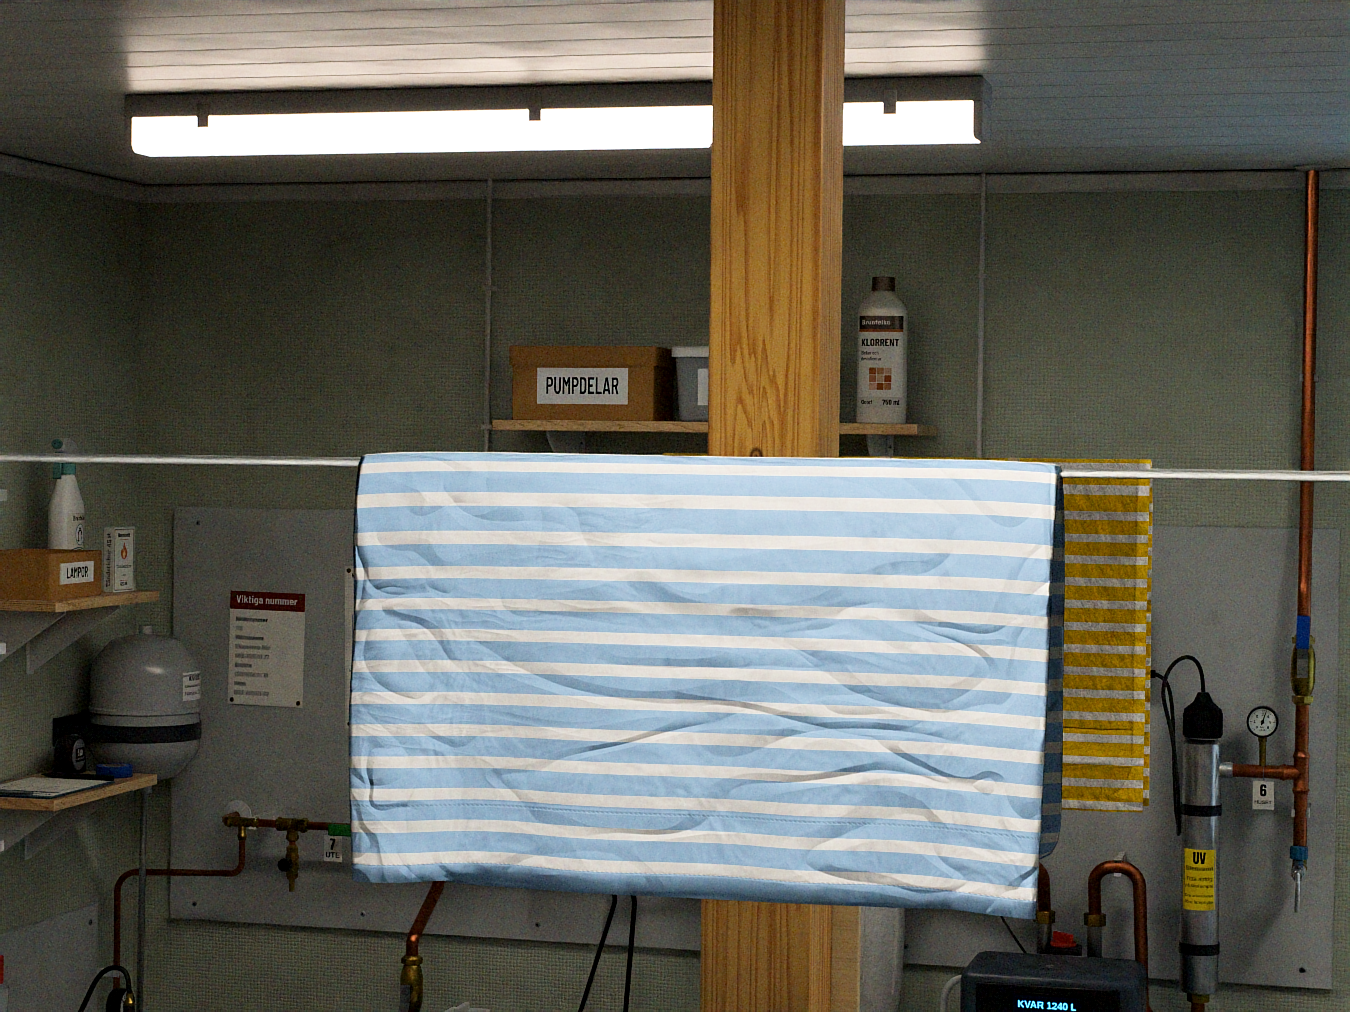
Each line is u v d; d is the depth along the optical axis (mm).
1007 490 1763
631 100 3566
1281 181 4506
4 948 4566
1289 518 4523
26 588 4356
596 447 4828
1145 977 4421
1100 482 2660
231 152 3749
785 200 2235
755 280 2242
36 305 4664
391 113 3654
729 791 1804
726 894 1810
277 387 4982
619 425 4587
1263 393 4531
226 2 2968
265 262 4984
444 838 1853
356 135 3667
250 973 5011
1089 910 4537
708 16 3018
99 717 4768
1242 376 4540
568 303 4838
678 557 1807
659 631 1812
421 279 4908
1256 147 4209
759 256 2241
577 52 3303
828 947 2312
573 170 4691
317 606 4950
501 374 4872
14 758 4616
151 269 5043
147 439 5049
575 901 4833
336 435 4954
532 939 4854
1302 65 3333
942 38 3154
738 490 1807
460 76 3531
